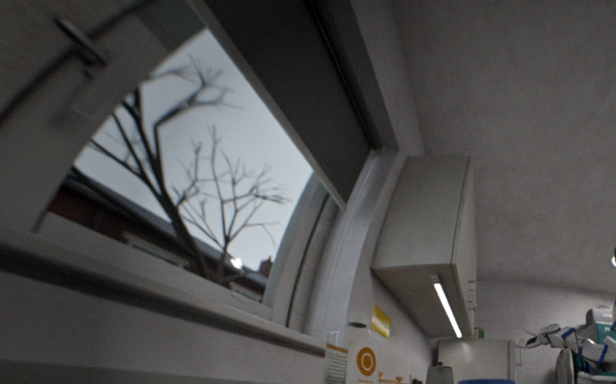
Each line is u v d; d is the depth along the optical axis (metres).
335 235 0.480
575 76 0.472
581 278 2.372
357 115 0.365
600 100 0.558
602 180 1.032
